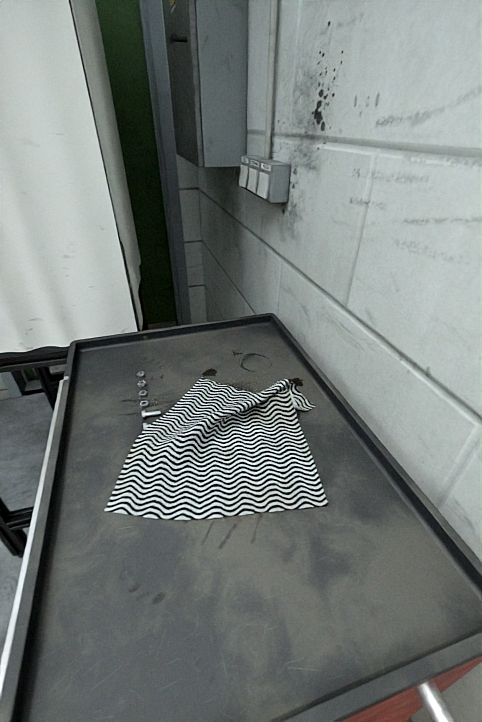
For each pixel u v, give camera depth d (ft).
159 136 5.224
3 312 2.462
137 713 0.977
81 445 1.748
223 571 1.268
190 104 3.007
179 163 5.225
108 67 4.802
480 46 1.096
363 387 1.996
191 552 1.322
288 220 2.575
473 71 1.126
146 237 6.170
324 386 2.078
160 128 4.956
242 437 1.786
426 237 1.398
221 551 1.326
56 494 1.506
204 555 1.314
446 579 1.256
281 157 2.516
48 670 1.050
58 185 2.123
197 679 1.032
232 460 1.666
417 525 1.417
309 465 1.645
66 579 1.248
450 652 1.033
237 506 1.470
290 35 2.138
